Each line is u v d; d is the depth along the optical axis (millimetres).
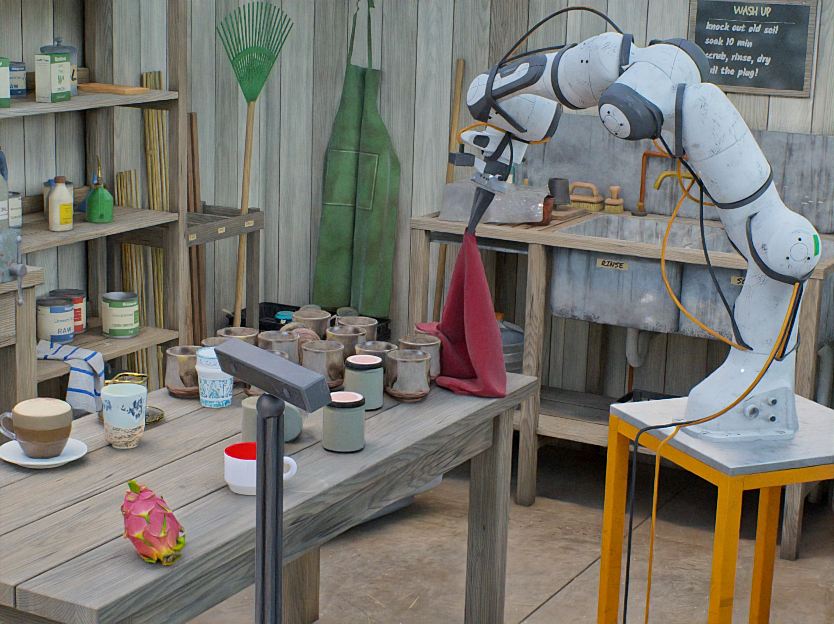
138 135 5319
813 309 4483
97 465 2681
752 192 2712
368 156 5669
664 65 2724
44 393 5077
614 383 5491
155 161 5330
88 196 4728
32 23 4802
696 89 2678
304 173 5932
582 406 5250
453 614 4206
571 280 4876
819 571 4576
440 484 5211
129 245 5355
